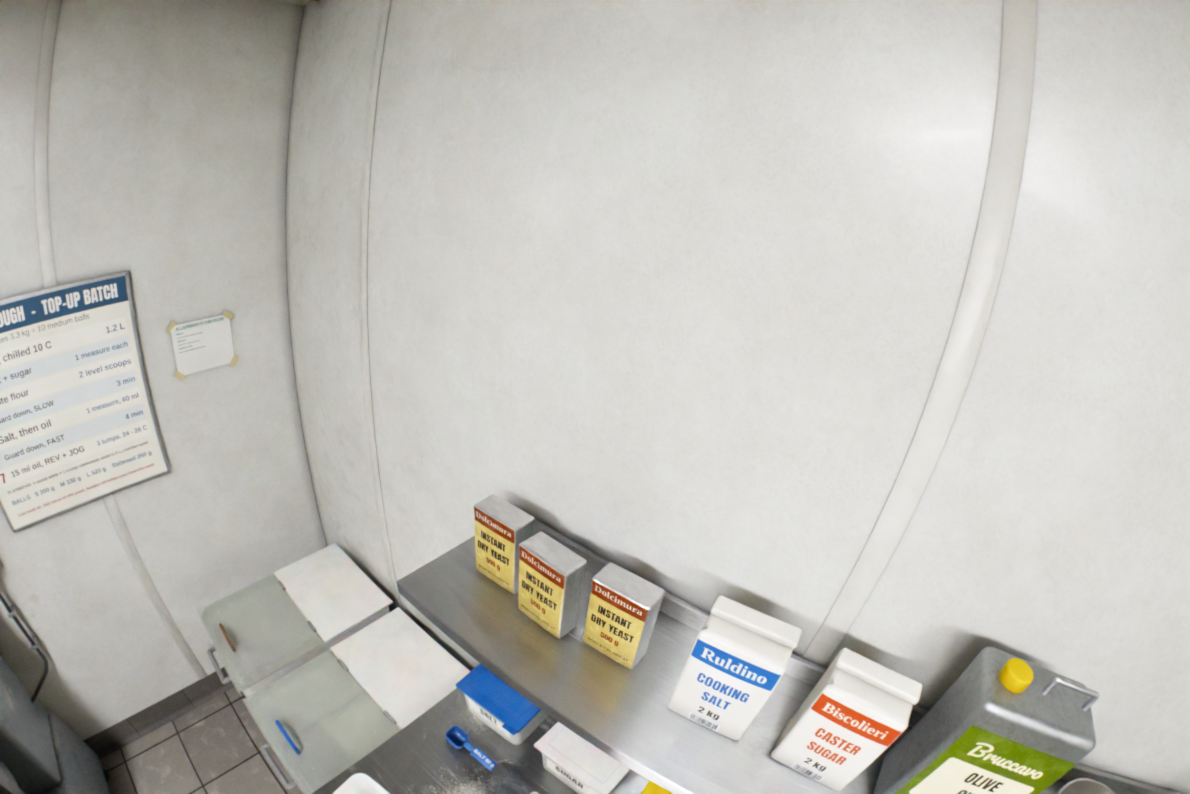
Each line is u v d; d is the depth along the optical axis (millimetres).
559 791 809
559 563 656
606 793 727
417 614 1458
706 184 558
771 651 494
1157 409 303
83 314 819
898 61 378
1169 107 206
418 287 945
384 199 945
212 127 968
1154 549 320
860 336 506
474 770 823
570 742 825
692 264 602
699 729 569
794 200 503
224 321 1237
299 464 1657
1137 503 332
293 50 1054
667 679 649
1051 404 387
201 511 1324
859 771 436
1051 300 362
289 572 1443
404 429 1129
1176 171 226
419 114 814
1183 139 207
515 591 771
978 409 442
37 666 749
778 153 495
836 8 390
